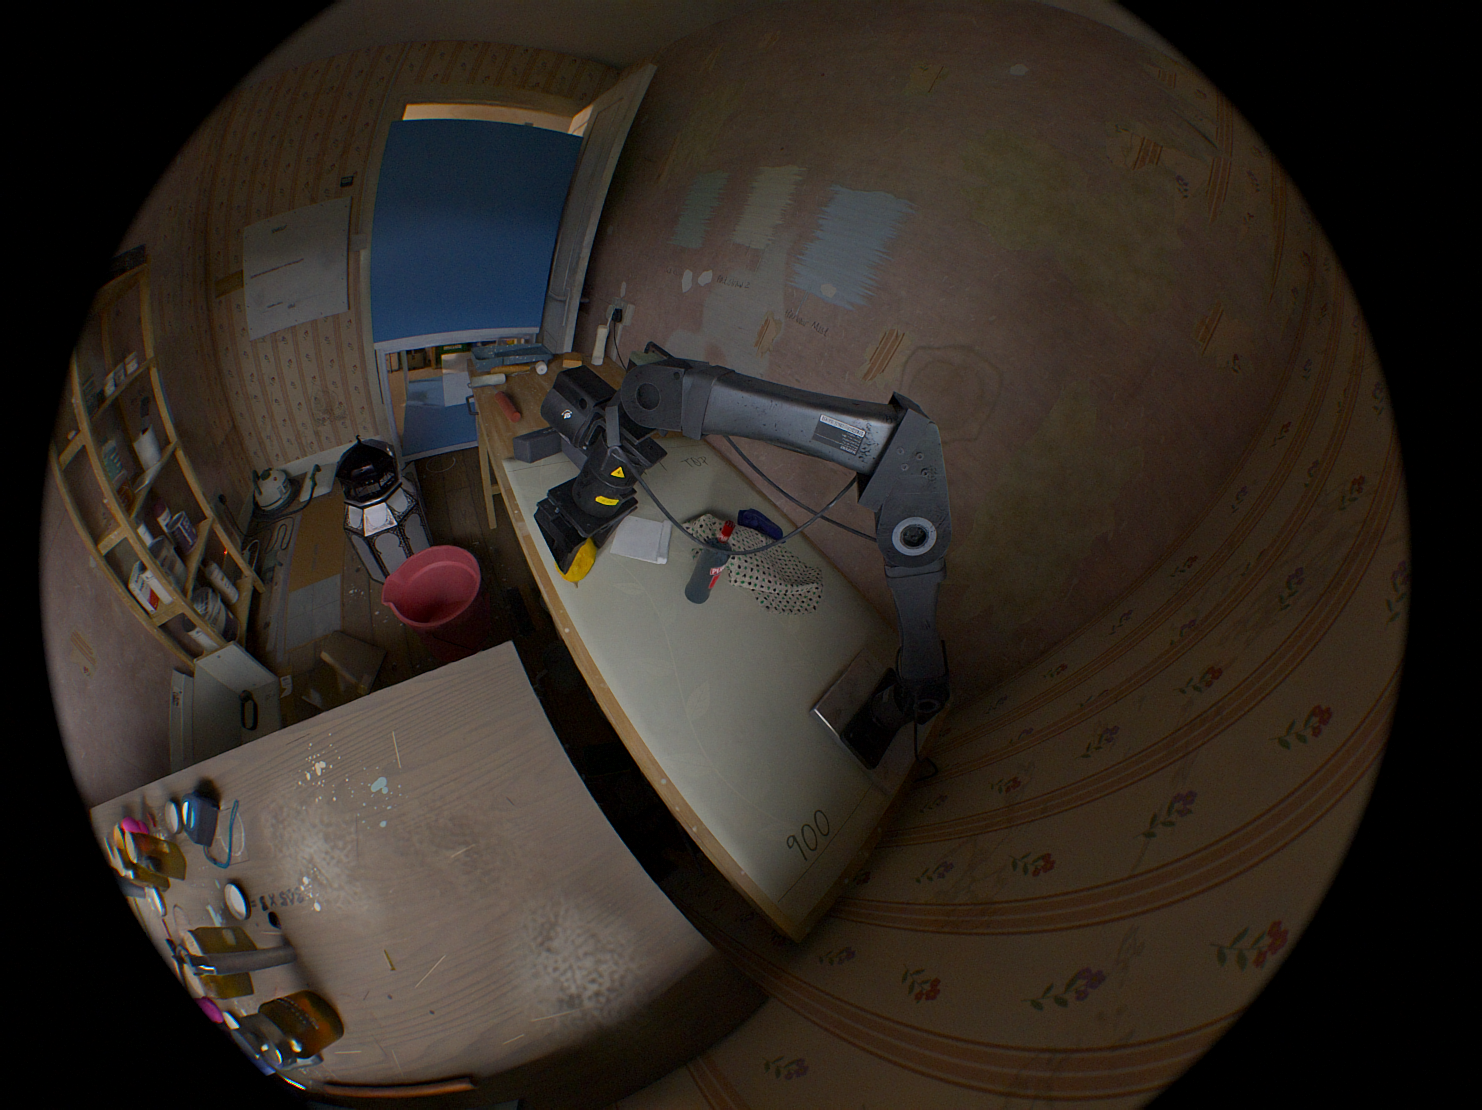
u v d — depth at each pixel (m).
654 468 0.732
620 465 0.317
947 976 0.107
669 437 0.854
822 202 0.452
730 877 0.290
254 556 0.638
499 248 0.812
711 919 0.429
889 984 0.133
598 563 0.508
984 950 0.109
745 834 0.319
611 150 0.561
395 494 0.794
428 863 0.174
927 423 0.193
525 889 0.203
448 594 1.041
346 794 0.166
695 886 0.625
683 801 0.327
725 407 0.247
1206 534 0.160
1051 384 0.332
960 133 0.196
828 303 0.555
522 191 0.670
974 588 0.530
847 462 0.242
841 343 0.572
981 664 0.546
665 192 0.705
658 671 0.428
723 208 0.609
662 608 0.497
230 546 0.410
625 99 0.424
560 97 0.512
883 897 0.262
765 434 0.251
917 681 0.361
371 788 0.188
